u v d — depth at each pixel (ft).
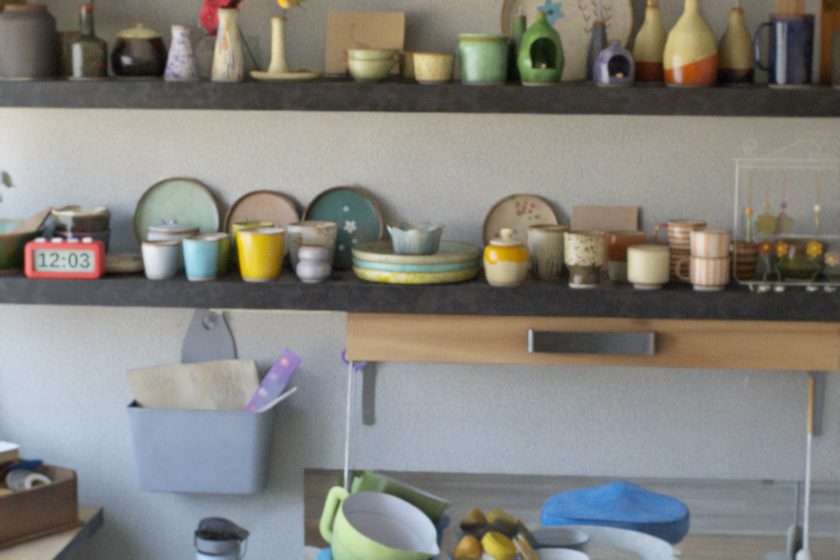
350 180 12.591
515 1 12.250
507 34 11.709
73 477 12.499
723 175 12.383
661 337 11.753
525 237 12.481
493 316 11.822
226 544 11.779
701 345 11.740
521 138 12.458
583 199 12.480
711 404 12.598
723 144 12.355
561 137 12.436
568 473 12.743
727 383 12.570
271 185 12.639
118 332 12.866
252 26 12.503
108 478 13.015
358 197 12.579
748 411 12.584
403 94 11.628
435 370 12.721
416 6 12.396
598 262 11.736
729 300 11.637
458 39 12.403
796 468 12.611
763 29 12.232
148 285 11.927
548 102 11.561
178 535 13.030
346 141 12.557
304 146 12.585
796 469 12.612
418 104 11.629
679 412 12.624
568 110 11.558
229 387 12.629
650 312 11.688
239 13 12.498
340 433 12.835
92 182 12.737
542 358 11.833
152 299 11.937
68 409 12.971
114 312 12.849
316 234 12.095
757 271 12.451
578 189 12.474
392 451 12.823
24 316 12.905
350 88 11.650
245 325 12.786
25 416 13.003
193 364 12.615
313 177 12.608
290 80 11.794
